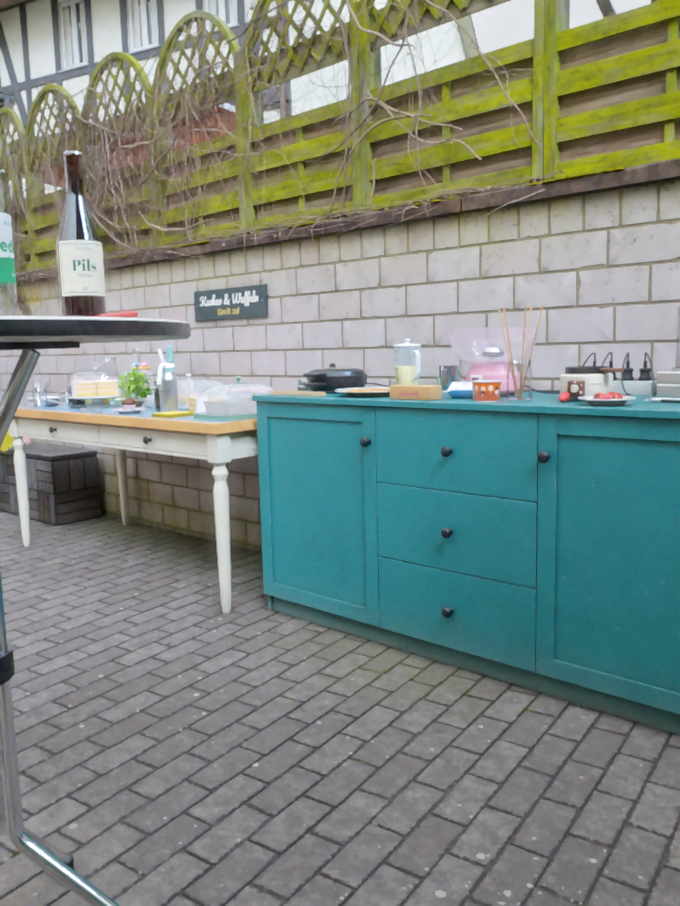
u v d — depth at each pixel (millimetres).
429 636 2547
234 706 2287
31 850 1199
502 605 2341
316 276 3507
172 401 3454
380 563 2654
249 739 2091
